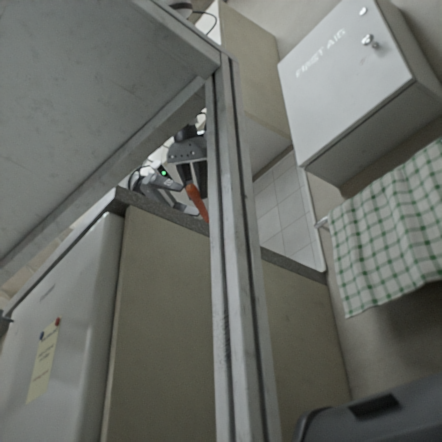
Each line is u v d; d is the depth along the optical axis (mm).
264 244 1544
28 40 759
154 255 991
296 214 1471
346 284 1115
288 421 944
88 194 967
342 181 1361
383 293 1032
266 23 2173
